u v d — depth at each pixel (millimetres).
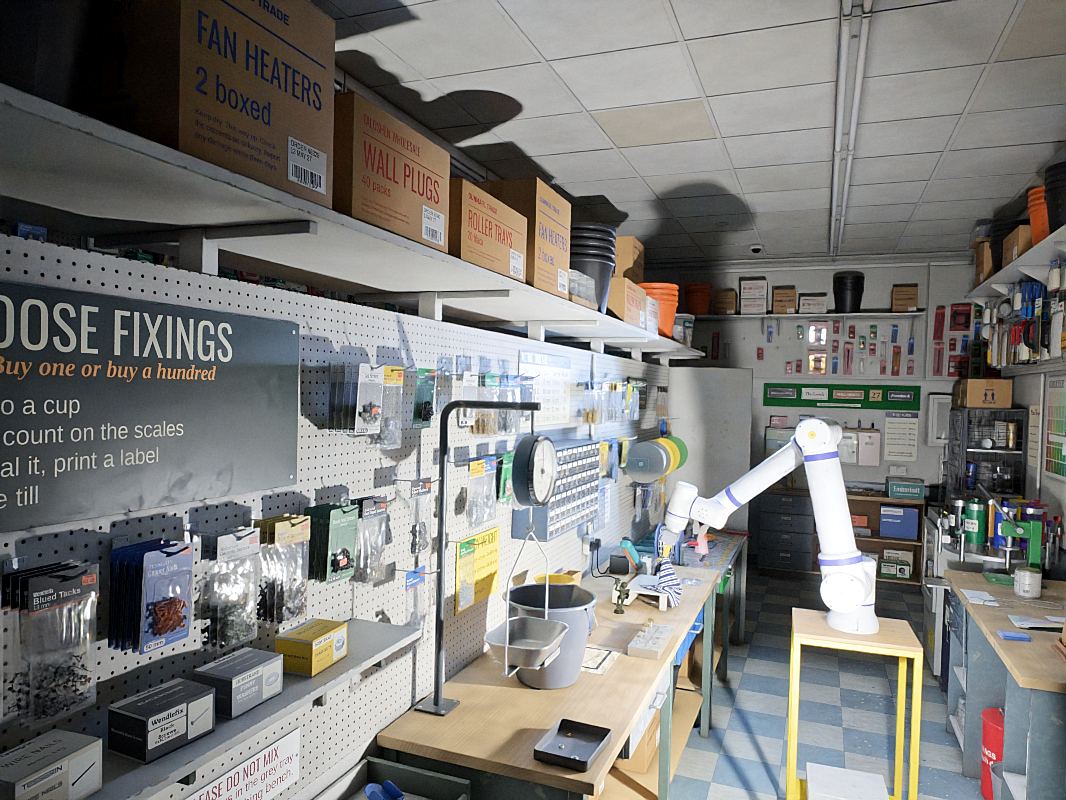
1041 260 4287
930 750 3867
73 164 1004
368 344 1903
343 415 1710
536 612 2265
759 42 2988
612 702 2235
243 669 1331
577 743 1961
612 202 5561
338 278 2011
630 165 4635
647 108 3710
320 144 1292
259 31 1147
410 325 2093
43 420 1104
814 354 7665
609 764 1895
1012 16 2730
